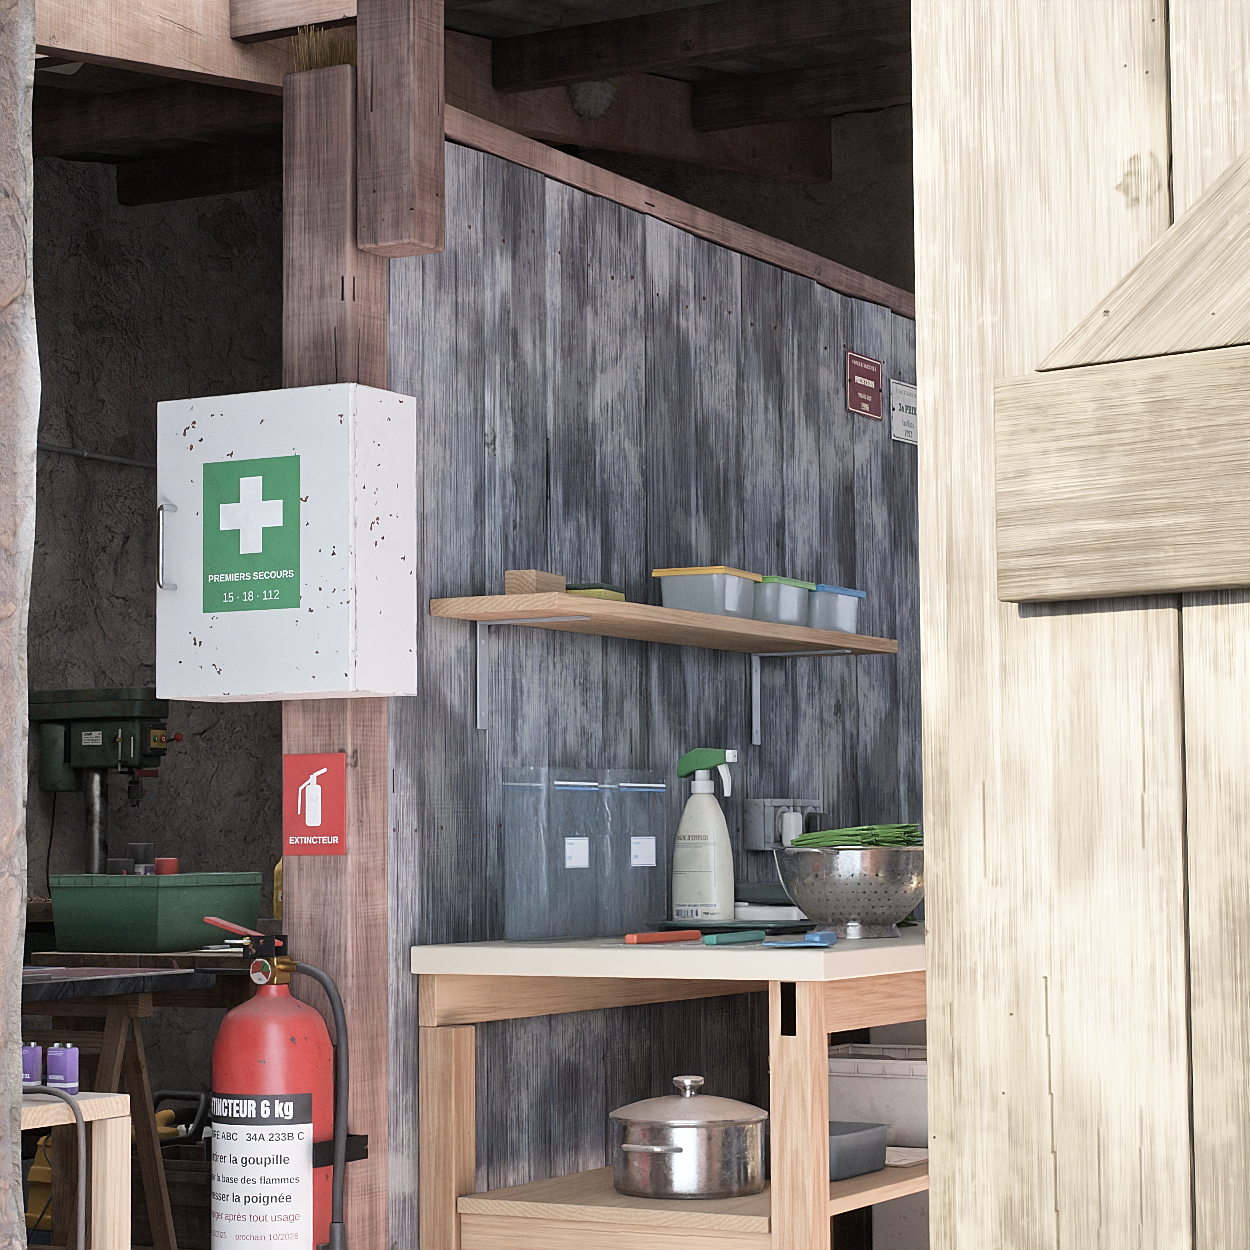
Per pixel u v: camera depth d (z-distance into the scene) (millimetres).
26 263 2500
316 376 3726
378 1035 3695
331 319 3720
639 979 4251
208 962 6093
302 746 3702
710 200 9613
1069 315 1535
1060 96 1546
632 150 8294
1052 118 1548
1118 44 1523
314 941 3674
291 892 3696
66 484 9123
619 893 4273
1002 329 1563
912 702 5256
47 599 9022
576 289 4234
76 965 6269
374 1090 3682
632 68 7360
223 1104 3529
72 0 6070
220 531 3615
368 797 3698
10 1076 2449
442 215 3737
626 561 4335
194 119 7840
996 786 1551
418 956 3762
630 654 4334
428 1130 3762
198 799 9652
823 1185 3523
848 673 5018
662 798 4401
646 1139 3713
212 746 9743
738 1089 4585
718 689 4583
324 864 3674
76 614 9140
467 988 3837
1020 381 1525
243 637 3588
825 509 4963
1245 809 1452
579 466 4220
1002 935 1544
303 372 3736
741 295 4718
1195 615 1476
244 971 3601
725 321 4659
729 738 4609
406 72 3692
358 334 3723
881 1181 3875
